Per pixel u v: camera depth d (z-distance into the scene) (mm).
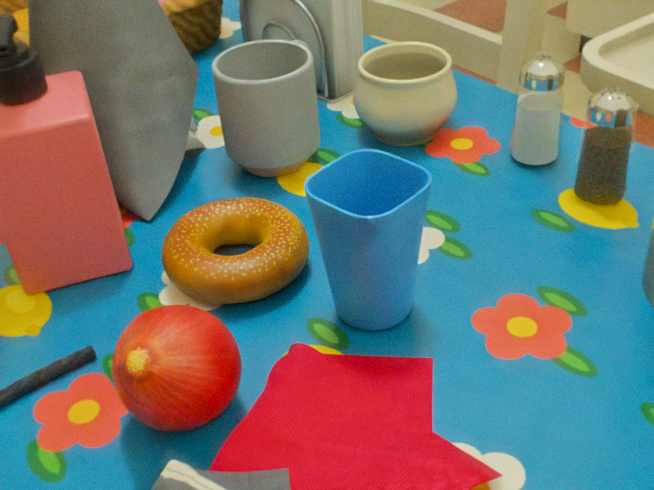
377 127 683
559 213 606
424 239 594
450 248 583
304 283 565
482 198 629
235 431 448
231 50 660
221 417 475
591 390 469
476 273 559
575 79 2420
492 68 1017
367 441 439
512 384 477
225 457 437
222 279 530
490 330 514
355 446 433
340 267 490
